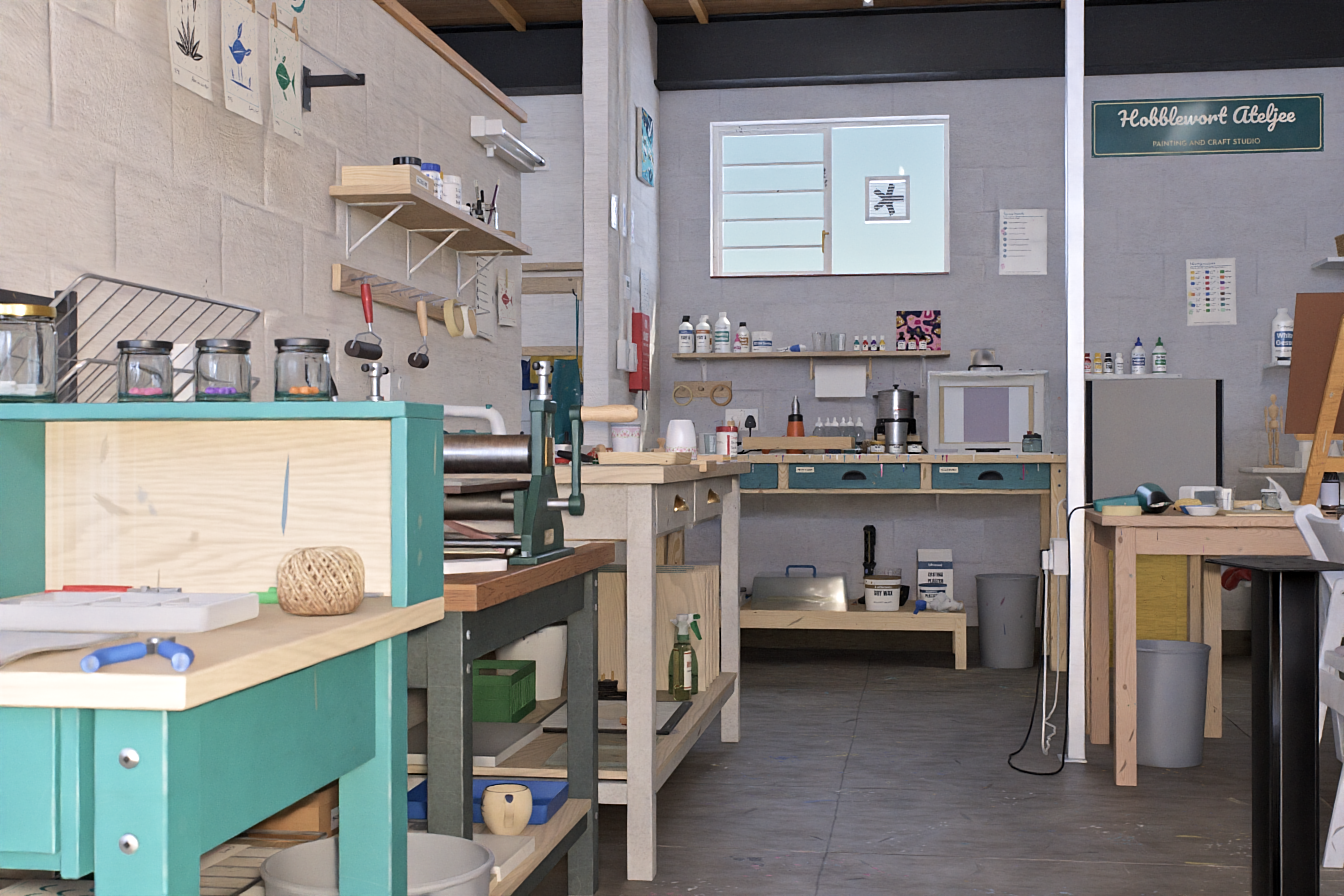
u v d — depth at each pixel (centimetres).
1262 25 699.2
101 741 112.4
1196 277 713.0
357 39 373.0
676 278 748.7
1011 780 442.2
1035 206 724.2
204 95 262.5
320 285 349.7
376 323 385.3
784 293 740.9
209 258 295.2
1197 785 435.2
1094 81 720.2
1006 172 725.9
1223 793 425.0
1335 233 704.7
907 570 732.4
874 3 709.6
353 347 353.5
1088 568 513.6
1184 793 425.0
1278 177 708.3
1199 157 713.6
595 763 329.6
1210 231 712.9
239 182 308.5
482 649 251.1
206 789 121.4
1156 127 715.6
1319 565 261.3
